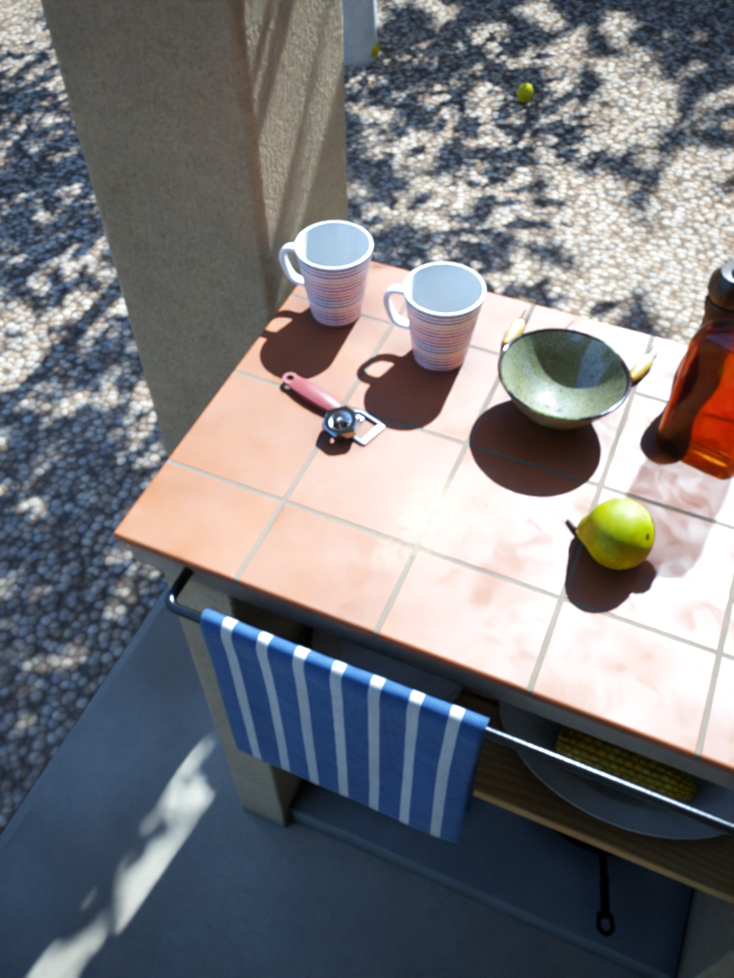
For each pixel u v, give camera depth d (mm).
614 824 1158
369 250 1066
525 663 842
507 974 1482
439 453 1003
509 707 1261
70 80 1149
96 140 1207
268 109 1116
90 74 1129
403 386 1068
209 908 1549
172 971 1489
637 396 1055
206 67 1052
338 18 1217
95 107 1165
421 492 969
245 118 1085
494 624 868
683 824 1160
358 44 3312
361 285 1092
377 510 954
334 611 878
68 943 1517
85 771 1701
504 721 1247
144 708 1779
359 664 1282
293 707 965
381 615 875
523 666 840
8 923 1537
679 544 924
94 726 1756
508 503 959
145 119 1146
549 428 1025
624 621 869
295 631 1289
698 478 978
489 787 1212
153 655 1851
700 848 1161
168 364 1513
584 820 1184
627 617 871
